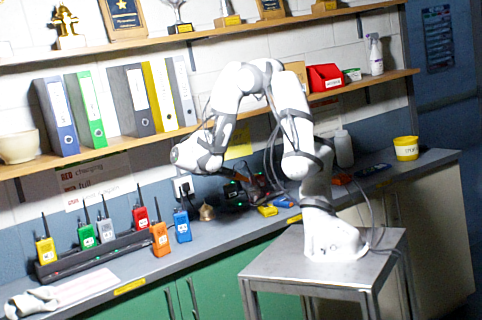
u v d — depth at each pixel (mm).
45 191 2174
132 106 2066
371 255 1736
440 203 2827
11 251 2126
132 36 2179
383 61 3140
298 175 1675
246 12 2620
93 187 2269
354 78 2822
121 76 2087
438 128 6073
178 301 2043
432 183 2785
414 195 2718
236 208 2456
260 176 2574
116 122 2306
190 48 2454
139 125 2086
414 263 2746
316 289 1632
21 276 2152
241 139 2647
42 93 1992
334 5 2705
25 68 2108
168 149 2442
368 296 1550
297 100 1711
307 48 2836
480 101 4021
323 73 2766
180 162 1978
